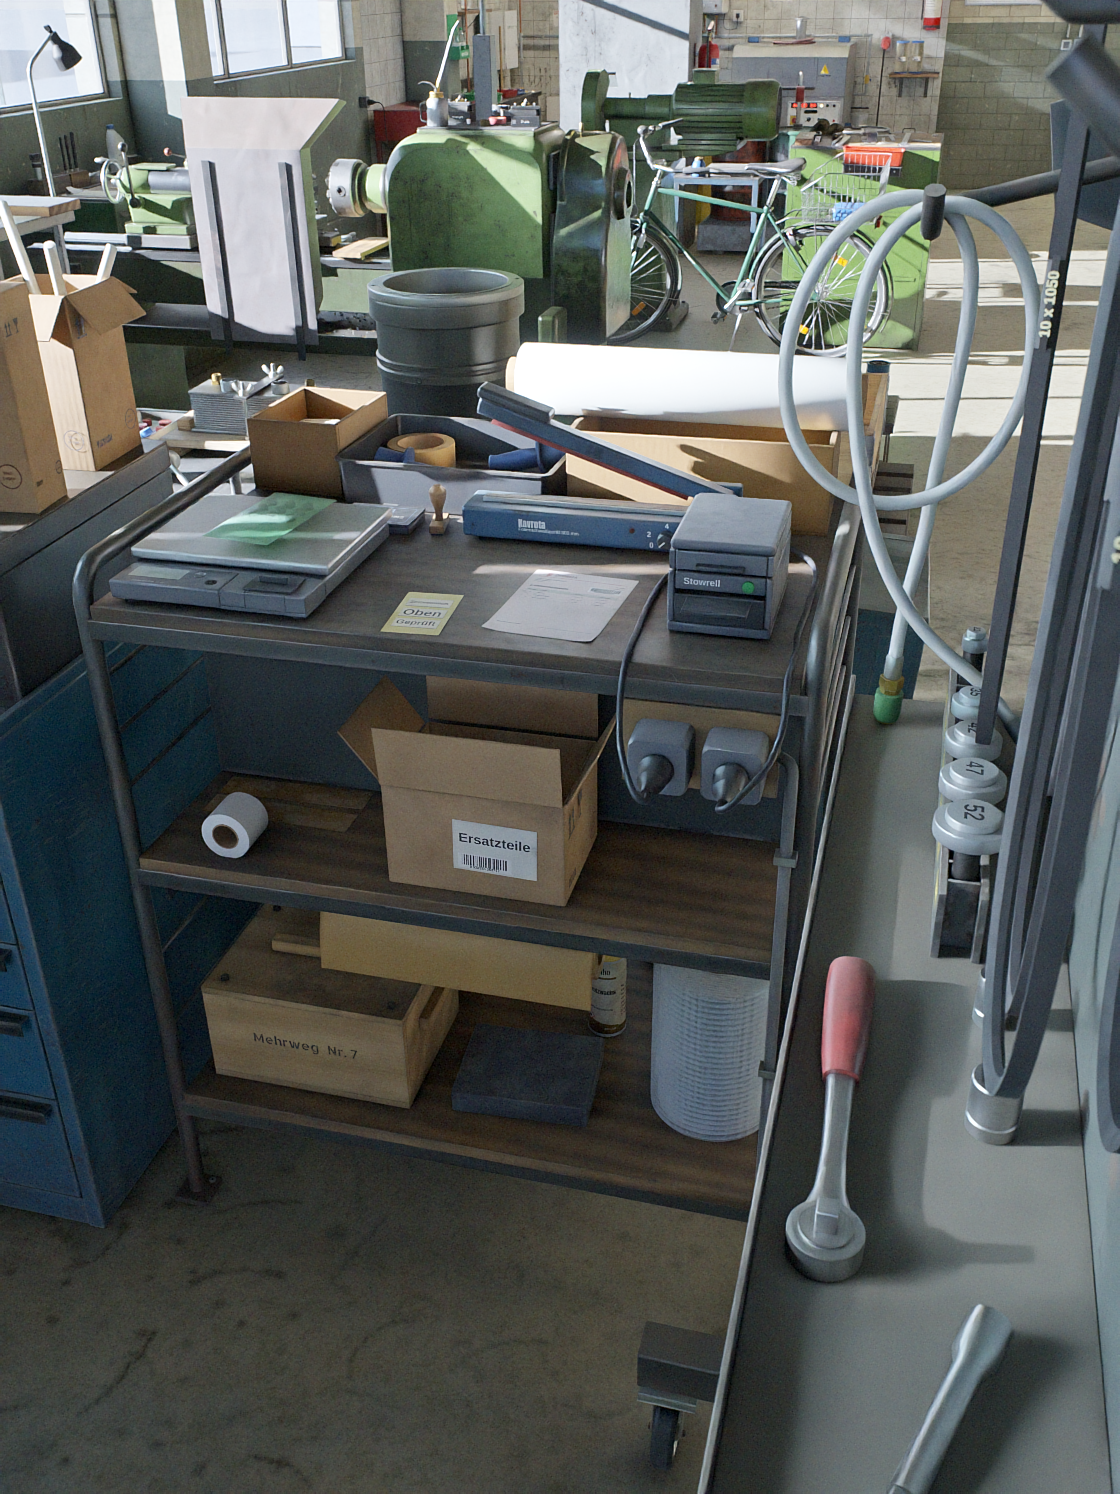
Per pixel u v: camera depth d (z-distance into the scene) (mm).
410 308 3852
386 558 1985
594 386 2077
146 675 2257
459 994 2479
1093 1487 643
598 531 1984
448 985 2039
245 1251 2289
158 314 5748
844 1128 819
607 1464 1958
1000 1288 739
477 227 5022
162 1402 2052
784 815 1707
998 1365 685
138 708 2245
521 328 5224
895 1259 756
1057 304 785
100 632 1867
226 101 4933
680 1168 2115
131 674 2213
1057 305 785
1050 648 572
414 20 10531
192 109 4958
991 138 12406
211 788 2215
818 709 1648
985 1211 784
